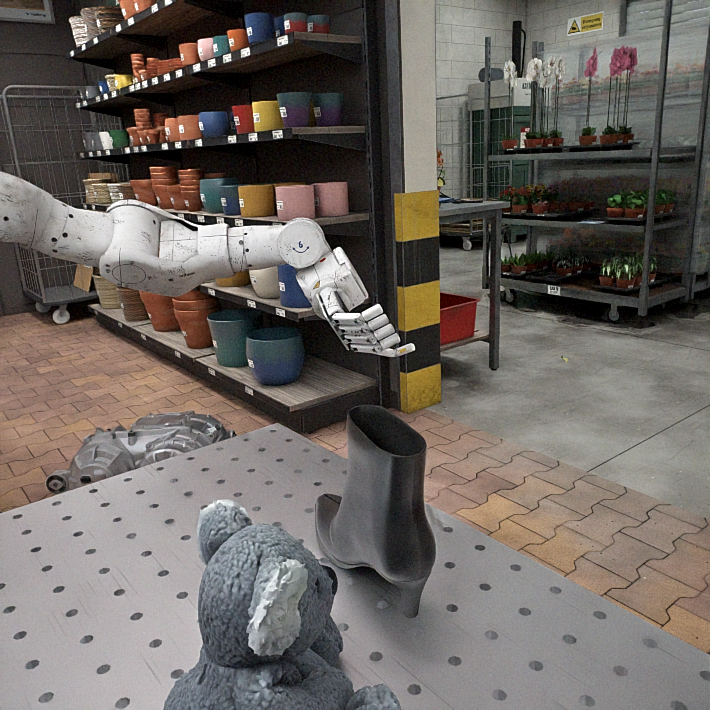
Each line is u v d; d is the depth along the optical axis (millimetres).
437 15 7673
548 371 3500
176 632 655
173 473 991
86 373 3873
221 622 453
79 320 5232
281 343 2966
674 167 4334
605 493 2259
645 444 2606
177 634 652
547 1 8285
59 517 882
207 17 3584
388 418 685
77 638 653
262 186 2887
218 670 469
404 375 2974
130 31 3829
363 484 647
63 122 5492
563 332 4208
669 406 2963
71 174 5615
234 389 3321
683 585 1775
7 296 5509
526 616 652
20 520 880
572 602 668
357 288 1082
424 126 2723
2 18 5066
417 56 2624
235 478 965
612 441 2647
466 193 8583
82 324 5093
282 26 2779
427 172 2786
